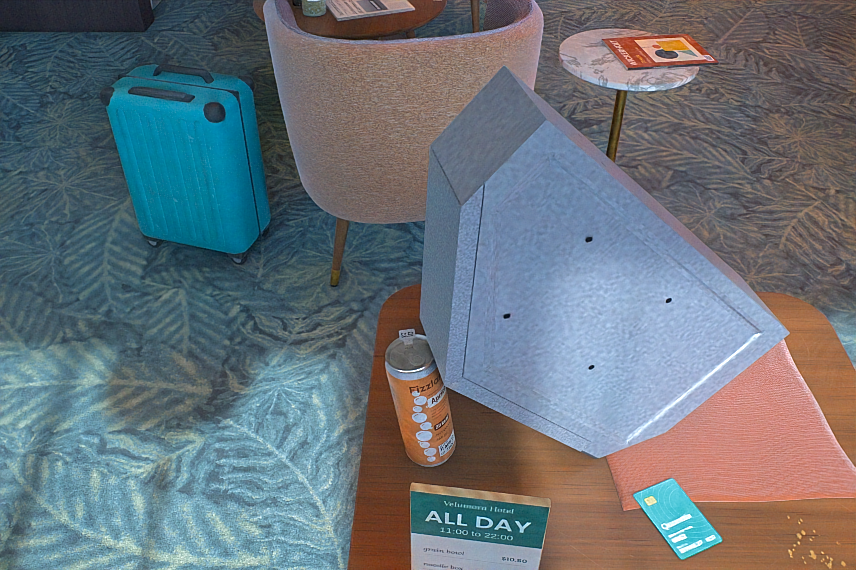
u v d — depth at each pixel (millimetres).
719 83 3316
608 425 837
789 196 2636
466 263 639
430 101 1825
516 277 665
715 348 799
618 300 715
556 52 3549
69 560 1571
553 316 707
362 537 792
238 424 1853
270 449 1796
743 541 789
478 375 730
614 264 685
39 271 2297
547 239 647
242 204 2192
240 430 1839
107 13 3659
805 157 2840
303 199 2600
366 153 1907
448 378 722
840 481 844
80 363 2005
